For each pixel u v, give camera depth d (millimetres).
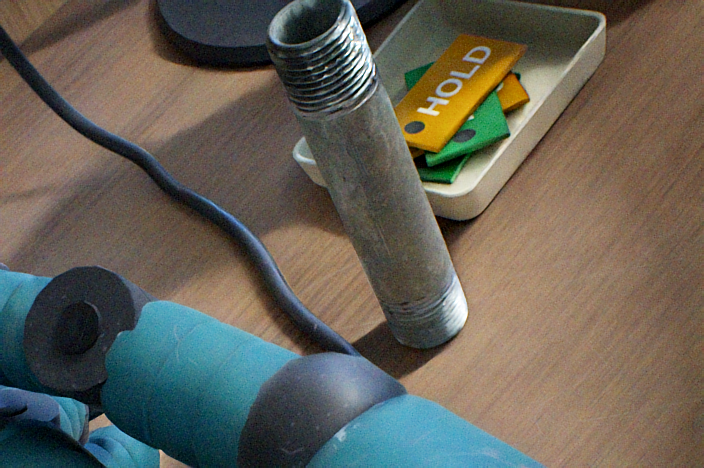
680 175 423
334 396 178
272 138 503
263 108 515
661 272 405
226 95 527
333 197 386
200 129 521
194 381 188
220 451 187
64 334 199
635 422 378
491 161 434
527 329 410
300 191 481
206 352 190
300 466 178
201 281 473
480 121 456
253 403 184
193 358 190
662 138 434
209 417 186
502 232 436
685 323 391
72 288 200
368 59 359
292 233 470
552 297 414
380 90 365
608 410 384
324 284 451
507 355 407
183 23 551
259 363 187
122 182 520
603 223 423
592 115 451
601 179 434
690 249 406
